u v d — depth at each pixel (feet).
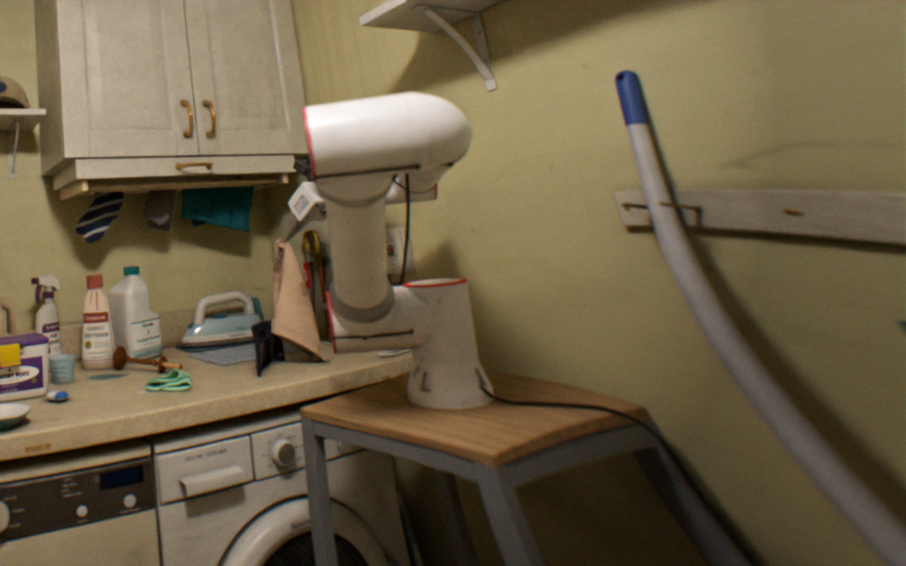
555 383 3.278
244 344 5.527
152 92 5.314
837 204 2.643
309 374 4.112
